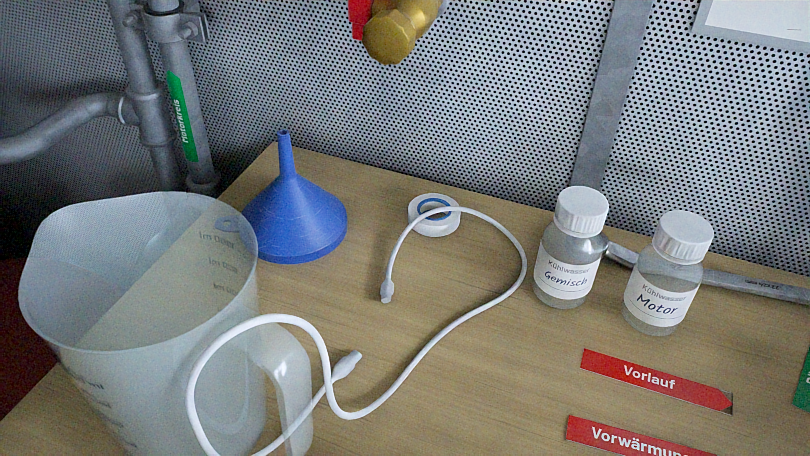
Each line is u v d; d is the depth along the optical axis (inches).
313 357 19.23
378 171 26.33
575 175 23.51
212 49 26.26
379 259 22.46
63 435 17.09
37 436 17.04
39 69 30.97
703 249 17.99
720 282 21.49
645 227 23.96
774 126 19.94
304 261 22.19
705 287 21.87
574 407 18.18
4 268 36.05
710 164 21.48
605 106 21.42
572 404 18.25
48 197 37.79
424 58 22.95
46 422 17.36
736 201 21.97
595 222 18.62
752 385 18.90
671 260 18.29
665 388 18.70
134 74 25.54
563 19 20.28
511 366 19.18
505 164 24.51
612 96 21.12
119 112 26.97
